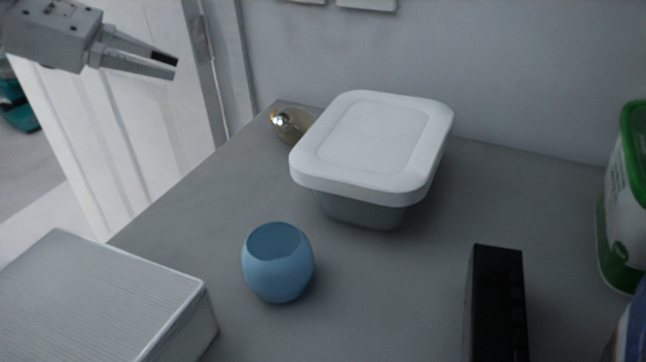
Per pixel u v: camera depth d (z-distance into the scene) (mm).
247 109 809
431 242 498
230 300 451
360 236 511
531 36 538
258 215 547
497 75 583
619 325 349
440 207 541
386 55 639
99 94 998
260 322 429
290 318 431
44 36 485
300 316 432
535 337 402
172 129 927
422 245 495
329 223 530
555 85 557
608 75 524
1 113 2653
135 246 517
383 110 563
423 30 594
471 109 625
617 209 424
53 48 494
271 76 757
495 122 620
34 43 488
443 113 544
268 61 742
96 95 1007
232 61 762
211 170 624
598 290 437
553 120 582
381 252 490
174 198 581
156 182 1083
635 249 398
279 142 670
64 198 2065
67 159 1296
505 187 564
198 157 918
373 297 445
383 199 447
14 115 2560
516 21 537
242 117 827
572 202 536
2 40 499
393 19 605
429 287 451
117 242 524
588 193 547
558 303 428
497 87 591
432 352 396
